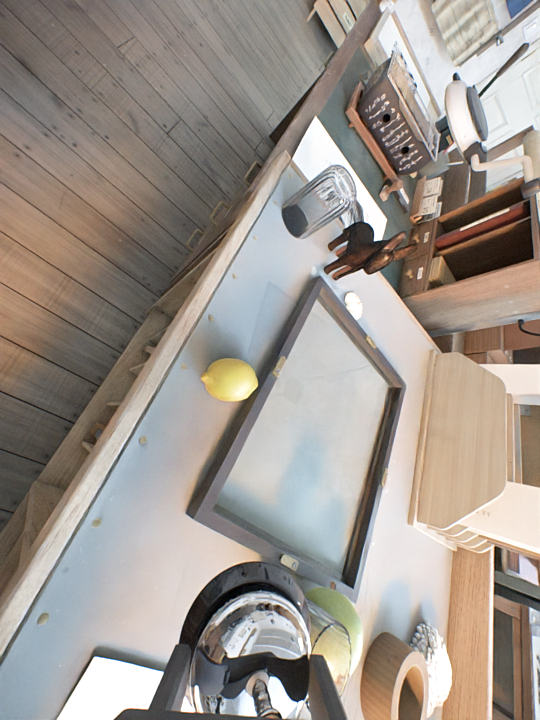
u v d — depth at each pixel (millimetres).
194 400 323
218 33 1664
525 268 712
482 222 876
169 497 292
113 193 1172
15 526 774
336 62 944
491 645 545
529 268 709
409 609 517
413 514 553
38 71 1067
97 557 249
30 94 1041
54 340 983
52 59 1102
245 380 312
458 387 632
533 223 749
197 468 314
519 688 1516
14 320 925
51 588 228
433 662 473
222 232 825
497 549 2351
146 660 260
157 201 1286
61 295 1013
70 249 1050
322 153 787
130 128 1256
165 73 1405
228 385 301
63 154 1080
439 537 597
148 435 288
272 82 1905
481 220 883
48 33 1107
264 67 1876
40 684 217
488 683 517
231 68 1689
